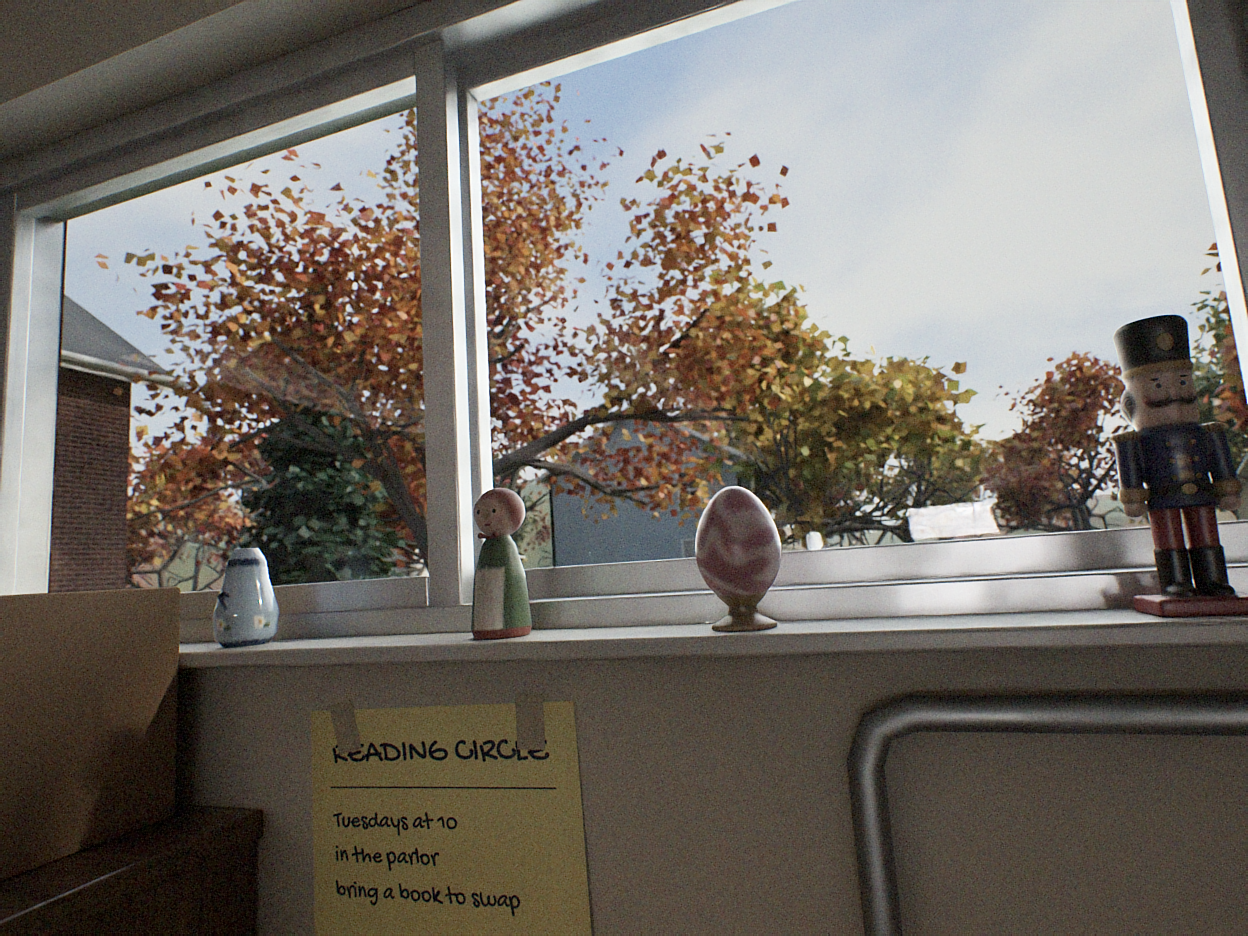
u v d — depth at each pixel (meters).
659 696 0.395
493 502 0.446
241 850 0.462
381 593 0.546
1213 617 0.307
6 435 0.727
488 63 0.608
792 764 0.367
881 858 0.329
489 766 0.424
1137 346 0.338
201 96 0.660
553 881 0.402
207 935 0.434
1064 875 0.323
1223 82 0.423
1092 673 0.327
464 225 0.598
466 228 0.597
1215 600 0.312
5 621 0.392
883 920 0.325
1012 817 0.332
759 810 0.370
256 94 0.637
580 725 0.409
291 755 0.475
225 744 0.495
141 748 0.456
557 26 0.579
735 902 0.369
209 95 0.657
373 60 0.603
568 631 0.451
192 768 0.503
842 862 0.354
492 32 0.581
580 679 0.412
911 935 0.341
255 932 0.466
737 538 0.379
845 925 0.351
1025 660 0.337
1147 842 0.313
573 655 0.393
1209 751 0.310
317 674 0.475
